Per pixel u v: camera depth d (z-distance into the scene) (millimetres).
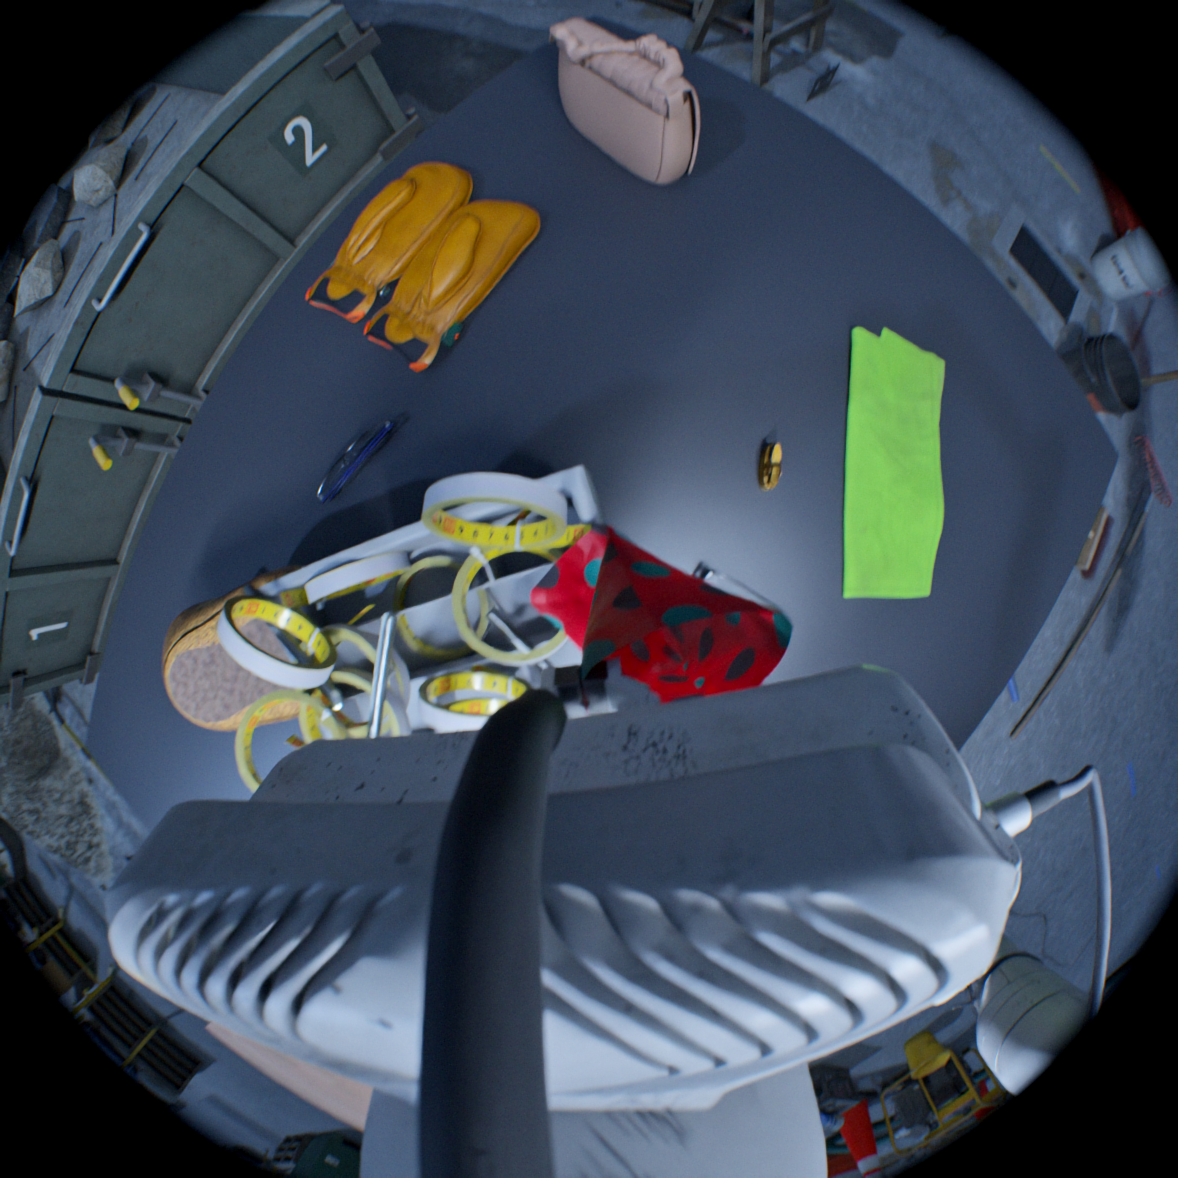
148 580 638
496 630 377
